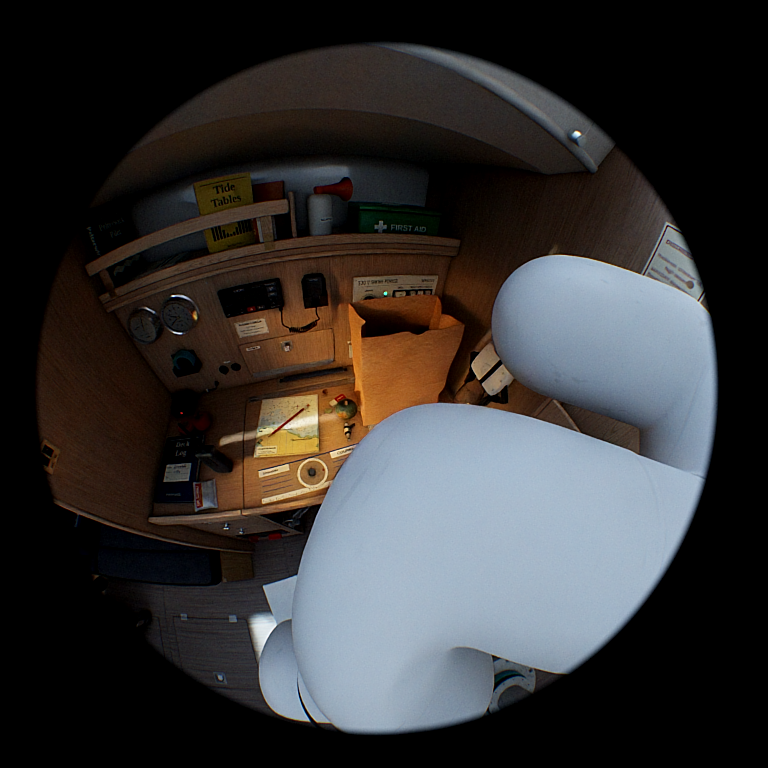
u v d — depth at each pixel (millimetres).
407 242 556
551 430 53
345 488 53
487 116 149
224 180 346
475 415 62
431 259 645
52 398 181
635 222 156
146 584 686
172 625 581
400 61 80
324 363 849
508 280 99
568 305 72
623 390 65
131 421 446
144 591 650
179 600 705
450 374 829
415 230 561
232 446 625
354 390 804
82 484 224
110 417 362
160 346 541
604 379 70
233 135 189
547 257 83
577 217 250
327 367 871
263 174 475
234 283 515
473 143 238
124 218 317
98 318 327
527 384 108
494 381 464
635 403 64
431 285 712
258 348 700
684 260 106
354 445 668
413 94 130
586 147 139
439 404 74
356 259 585
